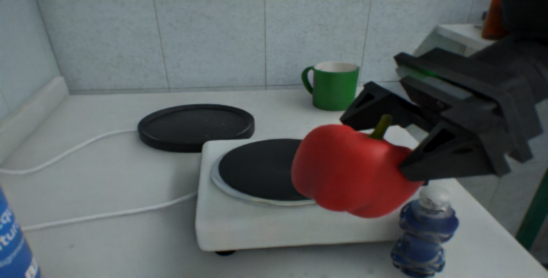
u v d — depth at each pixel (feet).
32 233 1.541
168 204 1.638
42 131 2.356
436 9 2.876
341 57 3.016
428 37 2.987
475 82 0.824
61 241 1.498
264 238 1.348
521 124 0.811
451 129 0.787
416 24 2.925
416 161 0.822
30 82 2.473
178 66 2.952
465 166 0.802
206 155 1.716
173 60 2.924
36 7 2.628
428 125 1.030
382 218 1.347
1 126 2.069
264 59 2.974
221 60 2.952
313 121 2.473
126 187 1.818
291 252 1.434
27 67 2.450
